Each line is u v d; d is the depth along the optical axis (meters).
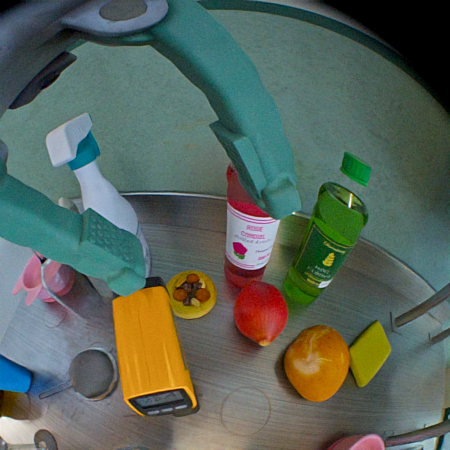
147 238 0.379
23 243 0.058
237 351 0.257
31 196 0.051
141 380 0.112
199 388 0.245
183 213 0.345
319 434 0.180
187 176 0.280
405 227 0.124
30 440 0.234
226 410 0.226
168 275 0.329
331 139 0.116
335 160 0.140
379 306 0.230
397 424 0.122
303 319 0.257
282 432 0.197
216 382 0.244
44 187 0.371
